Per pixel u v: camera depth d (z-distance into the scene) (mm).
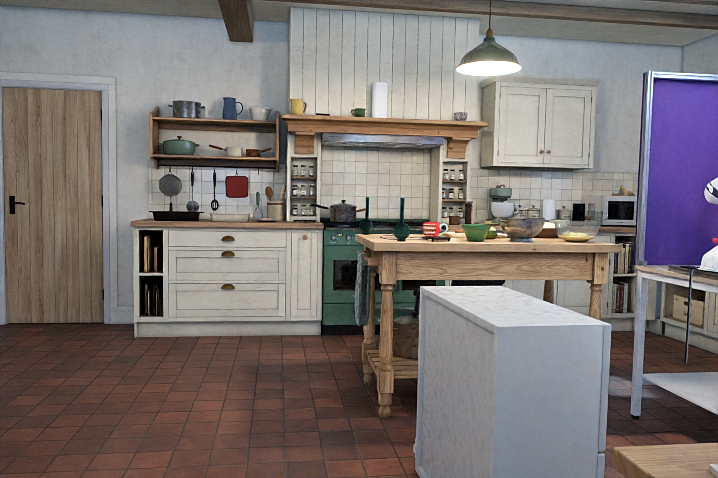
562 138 5208
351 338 4722
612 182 5636
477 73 3346
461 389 1972
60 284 5027
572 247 3024
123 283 5095
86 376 3607
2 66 4845
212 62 5068
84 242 5030
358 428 2872
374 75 4827
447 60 4900
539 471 1700
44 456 2500
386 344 2970
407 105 4881
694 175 3073
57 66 4902
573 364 1696
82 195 5001
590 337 1700
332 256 4703
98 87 4944
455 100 4933
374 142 4898
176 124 5046
